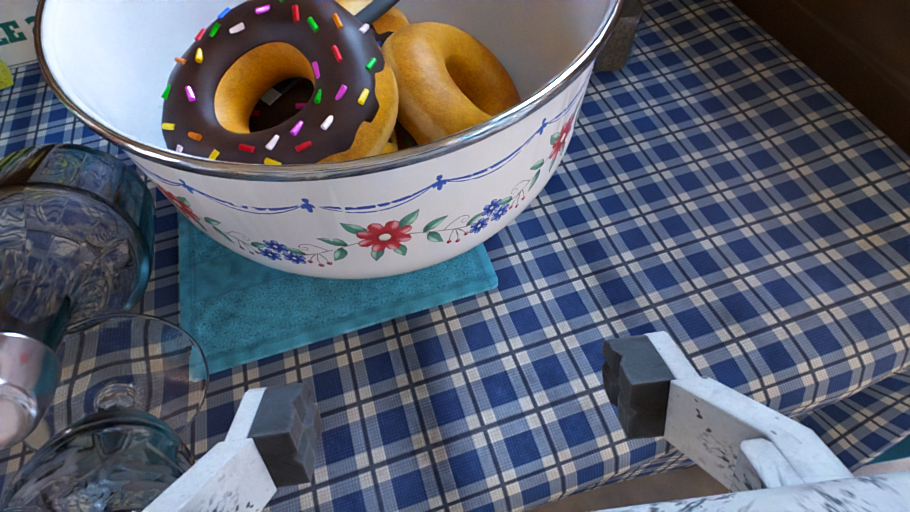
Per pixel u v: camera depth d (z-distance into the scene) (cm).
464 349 27.4
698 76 38.9
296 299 29.4
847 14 40.6
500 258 30.8
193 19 28.1
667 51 40.8
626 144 35.5
